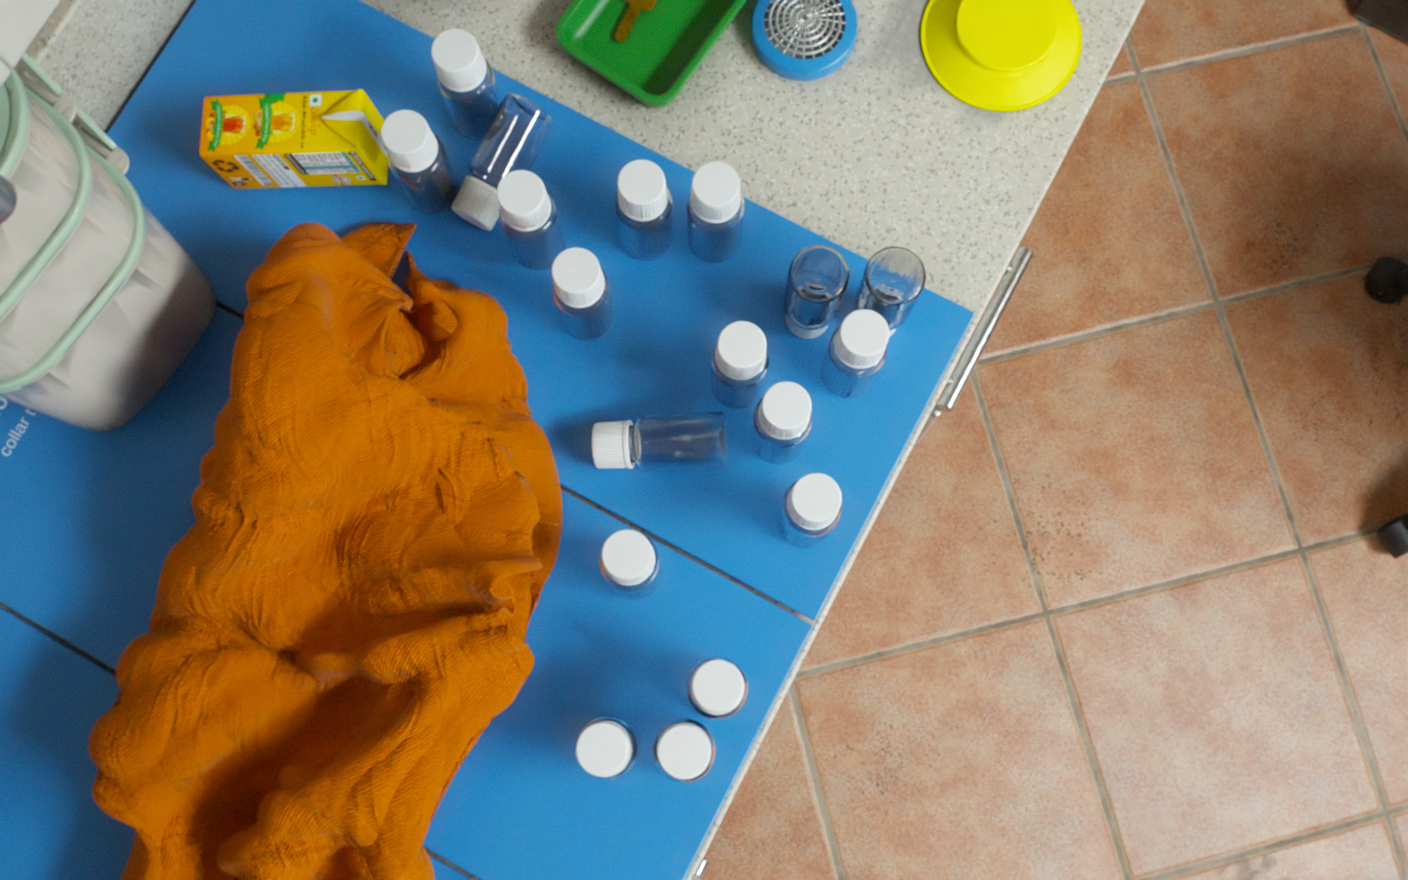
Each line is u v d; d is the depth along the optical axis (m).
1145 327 1.762
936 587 1.694
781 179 0.845
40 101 0.640
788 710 1.663
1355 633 1.680
